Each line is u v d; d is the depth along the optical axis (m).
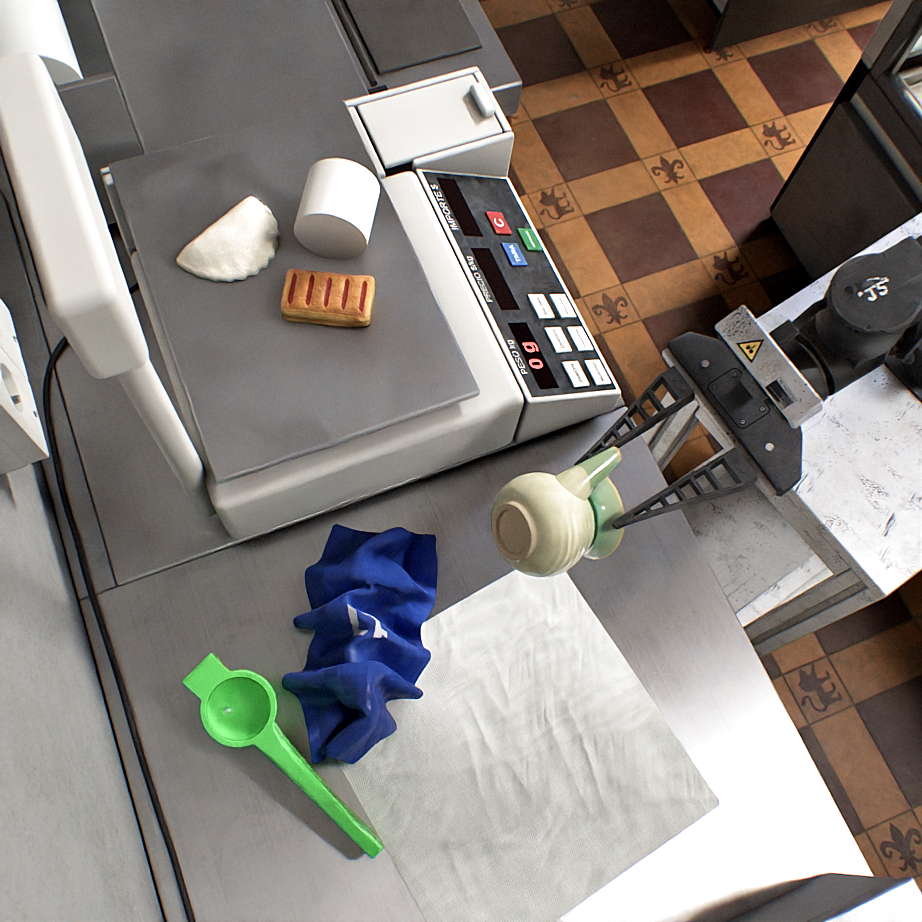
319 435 0.777
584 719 0.828
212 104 0.944
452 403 0.797
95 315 0.475
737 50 2.348
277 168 0.878
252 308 0.820
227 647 0.838
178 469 0.742
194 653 0.835
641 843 0.791
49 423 0.906
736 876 0.785
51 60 0.850
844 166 1.806
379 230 0.857
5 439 0.698
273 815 0.787
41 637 0.702
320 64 0.970
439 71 1.026
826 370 0.681
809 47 2.363
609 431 0.717
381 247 0.850
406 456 0.826
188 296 0.822
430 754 0.811
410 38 1.034
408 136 0.925
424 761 0.808
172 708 0.816
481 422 0.822
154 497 0.888
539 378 0.846
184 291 0.823
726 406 0.696
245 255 0.828
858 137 1.745
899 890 0.666
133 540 0.872
